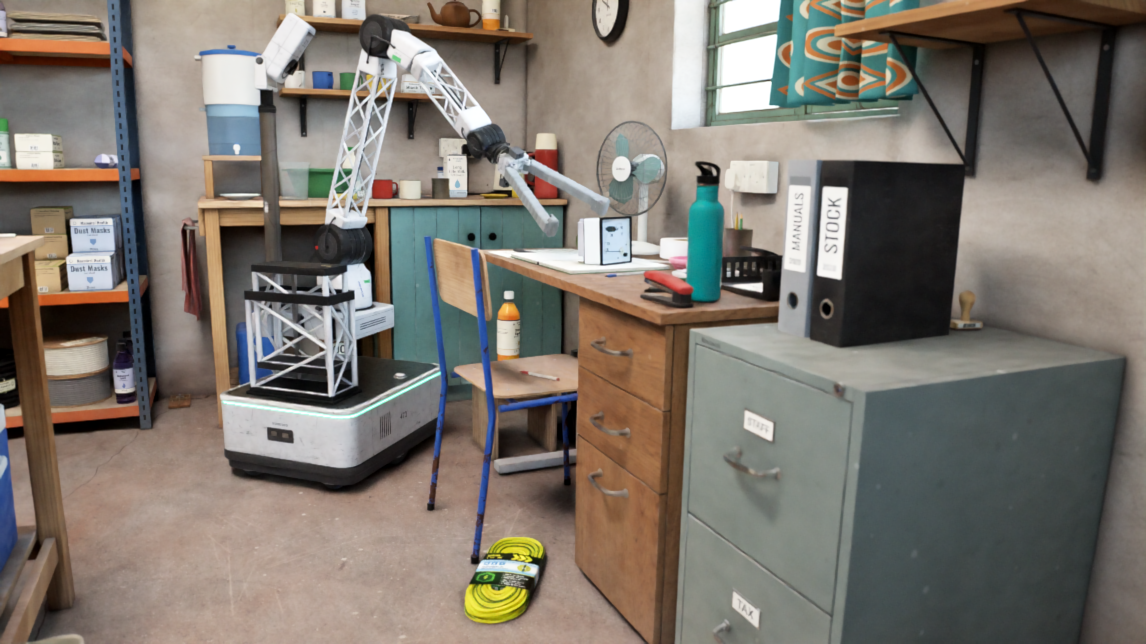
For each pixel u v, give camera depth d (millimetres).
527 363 2389
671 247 2402
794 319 1470
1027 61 1476
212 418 3215
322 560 2075
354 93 2569
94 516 2291
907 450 1154
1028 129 1486
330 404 2485
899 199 1370
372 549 2142
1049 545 1344
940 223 1429
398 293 3293
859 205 1329
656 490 1606
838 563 1168
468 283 2061
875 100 1765
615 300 1678
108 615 1783
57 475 1773
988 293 1594
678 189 2665
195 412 3288
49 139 2779
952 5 1280
